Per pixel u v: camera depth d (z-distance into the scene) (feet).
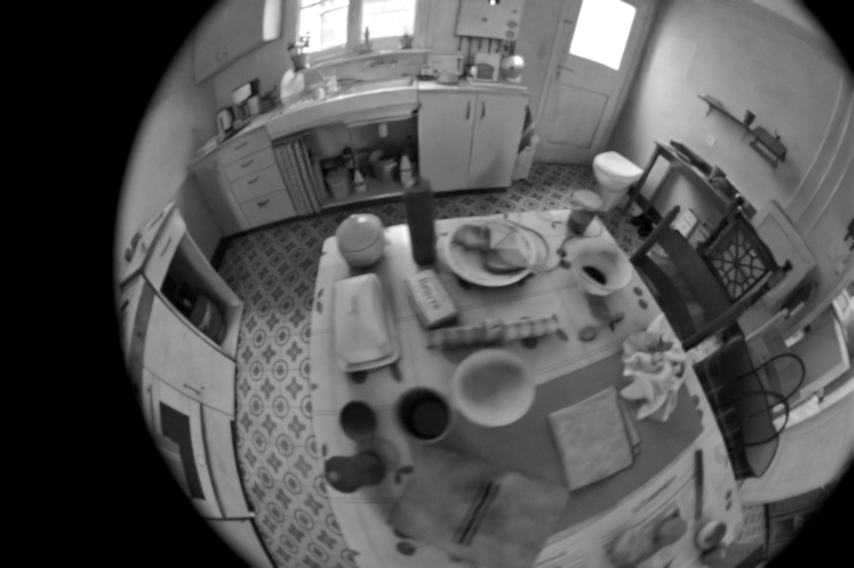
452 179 5.466
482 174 5.632
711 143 4.426
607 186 5.936
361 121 3.598
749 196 3.812
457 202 5.959
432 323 1.246
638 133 6.764
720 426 1.225
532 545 0.629
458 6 3.365
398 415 0.787
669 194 6.277
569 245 1.964
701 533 0.492
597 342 1.449
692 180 4.445
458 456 0.900
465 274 1.530
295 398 2.497
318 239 4.497
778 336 1.403
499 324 1.263
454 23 3.761
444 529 0.650
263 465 1.490
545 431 1.069
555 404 1.169
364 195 5.063
